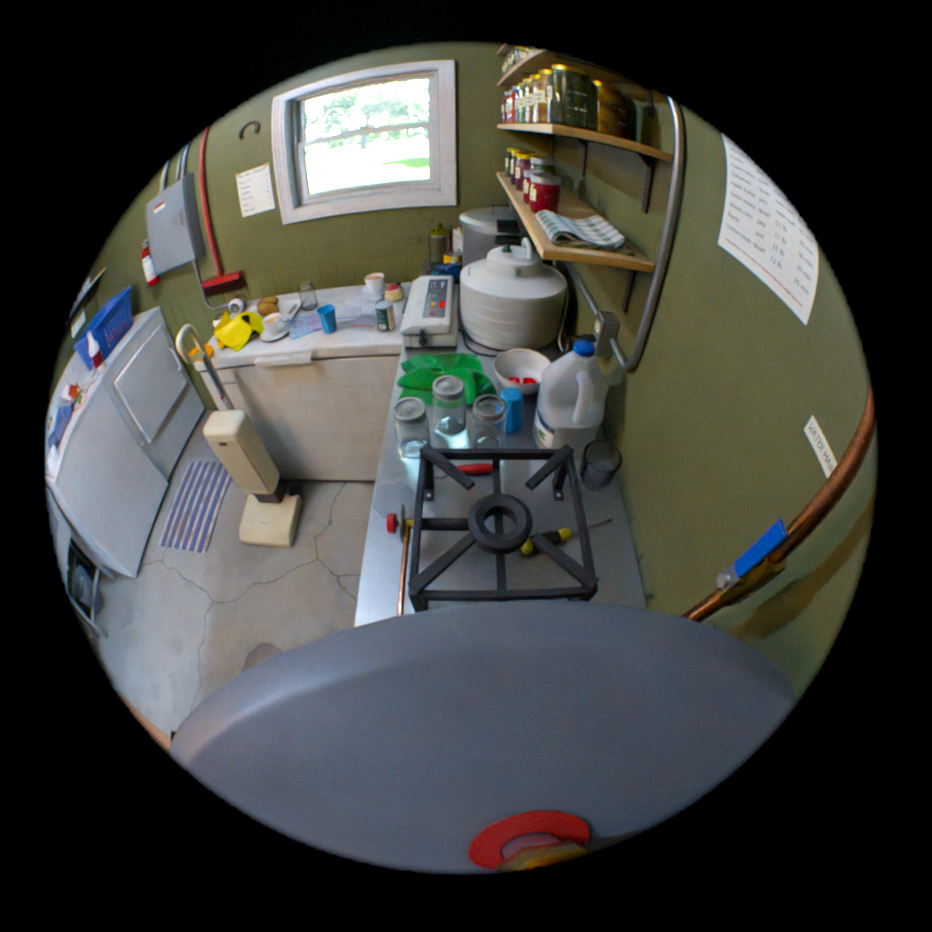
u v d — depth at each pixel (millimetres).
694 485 516
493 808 118
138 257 1340
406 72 868
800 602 248
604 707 152
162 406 1814
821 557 227
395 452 899
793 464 293
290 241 1518
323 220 1455
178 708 1076
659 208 516
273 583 1581
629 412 773
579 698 157
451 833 107
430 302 1195
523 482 841
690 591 499
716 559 440
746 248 315
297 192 1364
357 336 1320
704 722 135
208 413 2339
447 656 175
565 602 206
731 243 345
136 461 1579
